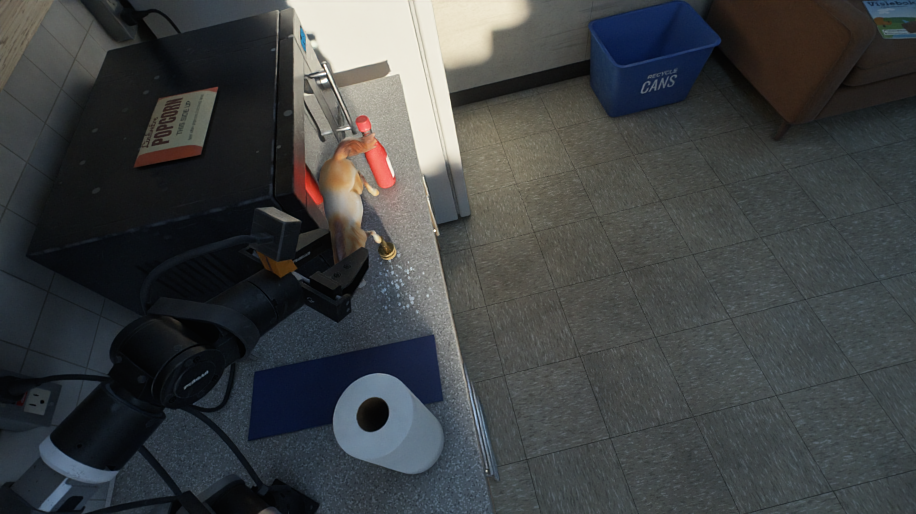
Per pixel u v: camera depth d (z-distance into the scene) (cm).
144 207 62.8
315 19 113.8
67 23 87.1
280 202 62.5
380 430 50.0
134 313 85.8
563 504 140.9
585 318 172.9
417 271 86.9
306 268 77.6
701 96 229.0
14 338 62.7
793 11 175.2
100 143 71.9
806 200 189.0
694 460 143.0
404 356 77.5
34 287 67.4
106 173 67.7
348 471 69.1
